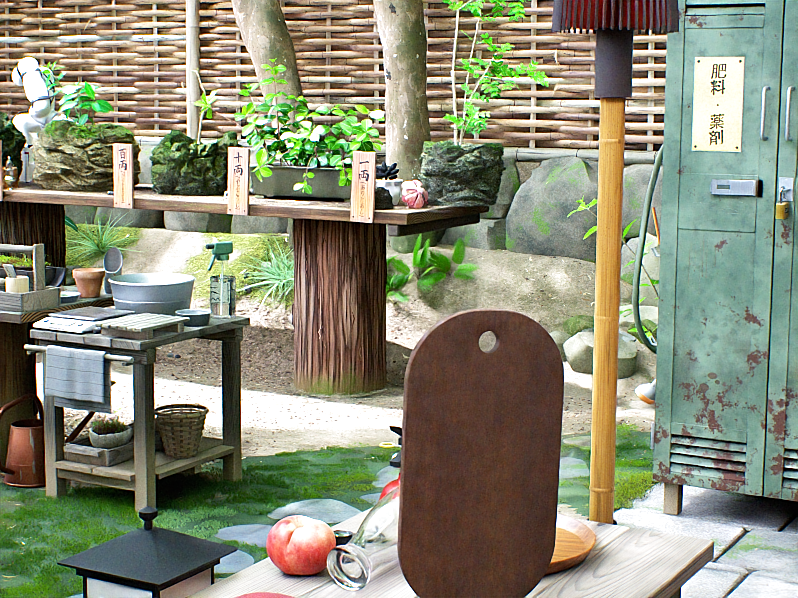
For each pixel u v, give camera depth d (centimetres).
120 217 715.4
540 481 190.6
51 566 336.9
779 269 355.7
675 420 373.8
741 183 356.5
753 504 391.5
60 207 603.1
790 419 359.1
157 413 390.0
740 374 364.0
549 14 611.6
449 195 510.1
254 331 600.4
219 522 370.1
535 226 607.0
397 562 211.1
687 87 361.8
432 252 590.2
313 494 397.7
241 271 638.8
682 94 362.6
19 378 420.3
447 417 185.5
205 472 417.3
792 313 355.7
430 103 648.3
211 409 502.3
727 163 359.2
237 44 689.9
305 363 526.3
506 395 187.5
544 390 188.9
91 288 413.7
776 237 355.1
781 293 356.2
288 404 510.9
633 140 599.5
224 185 553.8
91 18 732.8
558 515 226.9
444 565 188.3
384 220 487.2
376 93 658.4
